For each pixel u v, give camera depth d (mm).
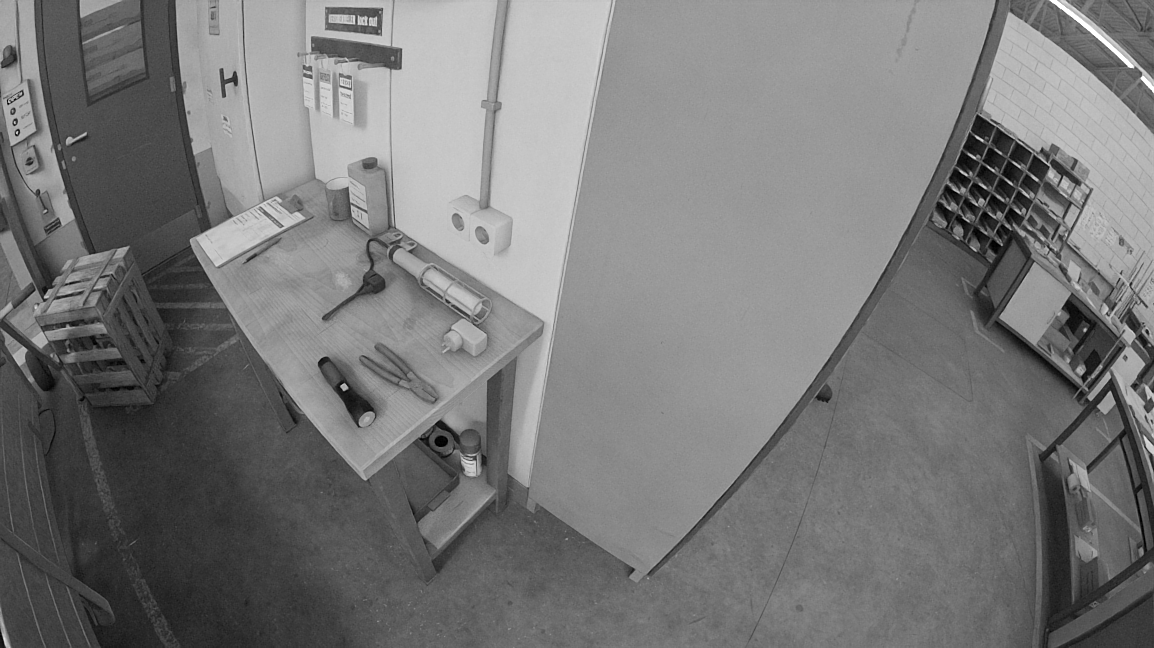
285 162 1176
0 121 643
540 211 825
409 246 1053
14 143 771
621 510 1175
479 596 1262
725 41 496
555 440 1180
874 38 385
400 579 1246
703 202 635
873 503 1697
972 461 1925
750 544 1525
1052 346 2872
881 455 1917
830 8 397
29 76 715
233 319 1145
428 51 780
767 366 702
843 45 413
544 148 749
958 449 1989
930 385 2386
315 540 1264
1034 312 2714
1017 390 2518
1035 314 2712
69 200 1288
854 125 456
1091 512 1264
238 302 836
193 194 2101
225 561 1085
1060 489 1752
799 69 462
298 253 993
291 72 1025
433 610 1192
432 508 1222
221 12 828
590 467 1150
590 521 1312
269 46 915
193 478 1262
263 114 1022
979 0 273
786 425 735
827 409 2114
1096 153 2882
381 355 814
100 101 1234
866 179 479
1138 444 953
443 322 906
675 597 1346
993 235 4123
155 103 1574
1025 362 2866
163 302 1860
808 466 1833
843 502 1696
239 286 872
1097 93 2489
